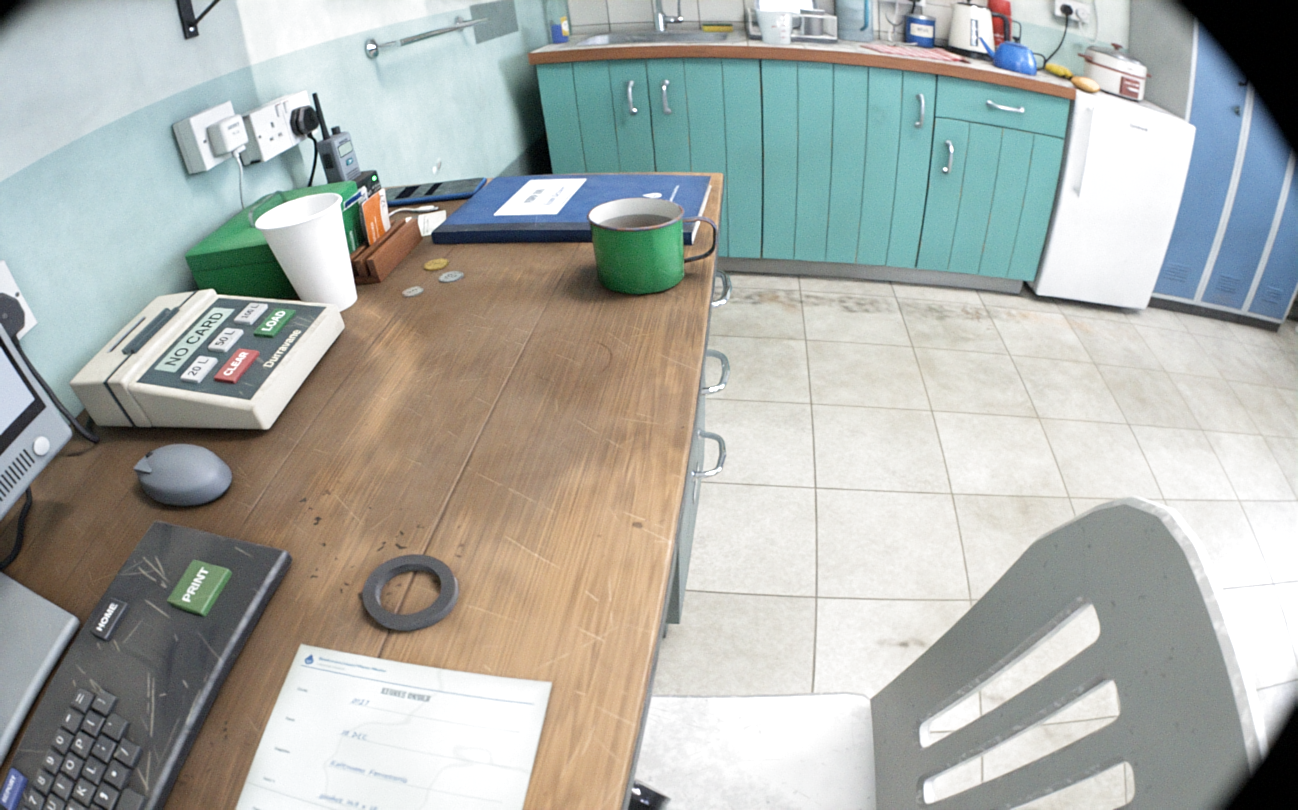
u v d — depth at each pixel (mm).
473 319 618
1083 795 736
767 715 586
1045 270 1773
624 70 1597
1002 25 1497
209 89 674
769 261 2068
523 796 277
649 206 631
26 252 473
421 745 301
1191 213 1503
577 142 1798
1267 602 897
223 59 677
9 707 287
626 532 406
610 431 479
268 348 546
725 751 561
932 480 1349
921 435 1460
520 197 821
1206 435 1327
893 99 1501
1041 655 978
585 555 395
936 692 461
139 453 512
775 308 1929
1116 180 1458
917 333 1781
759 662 1071
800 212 1845
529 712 315
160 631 345
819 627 1110
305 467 477
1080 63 1577
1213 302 1711
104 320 605
